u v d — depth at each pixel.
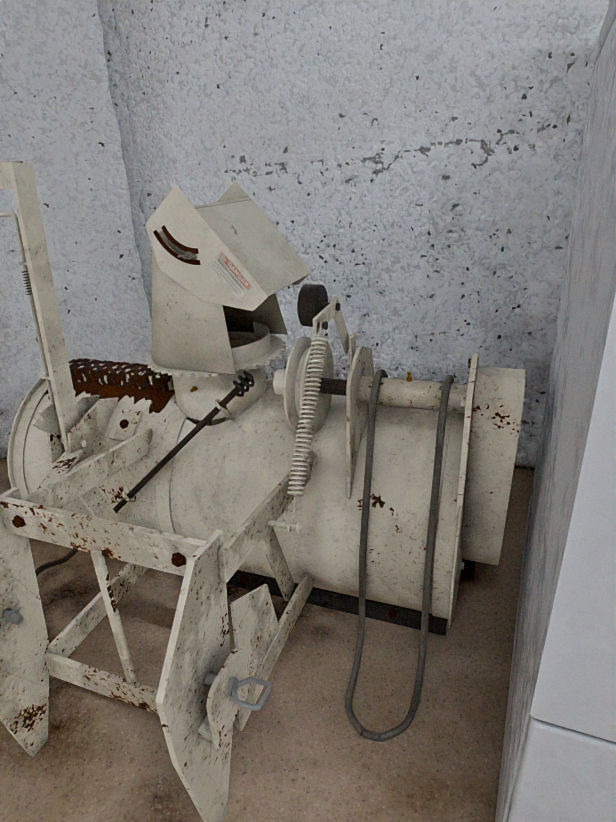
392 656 0.899
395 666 0.881
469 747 0.749
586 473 0.315
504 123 1.122
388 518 0.793
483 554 0.866
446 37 1.099
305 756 0.750
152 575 1.113
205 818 0.631
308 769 0.733
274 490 0.716
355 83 1.198
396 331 1.402
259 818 0.678
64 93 1.340
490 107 1.116
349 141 1.258
